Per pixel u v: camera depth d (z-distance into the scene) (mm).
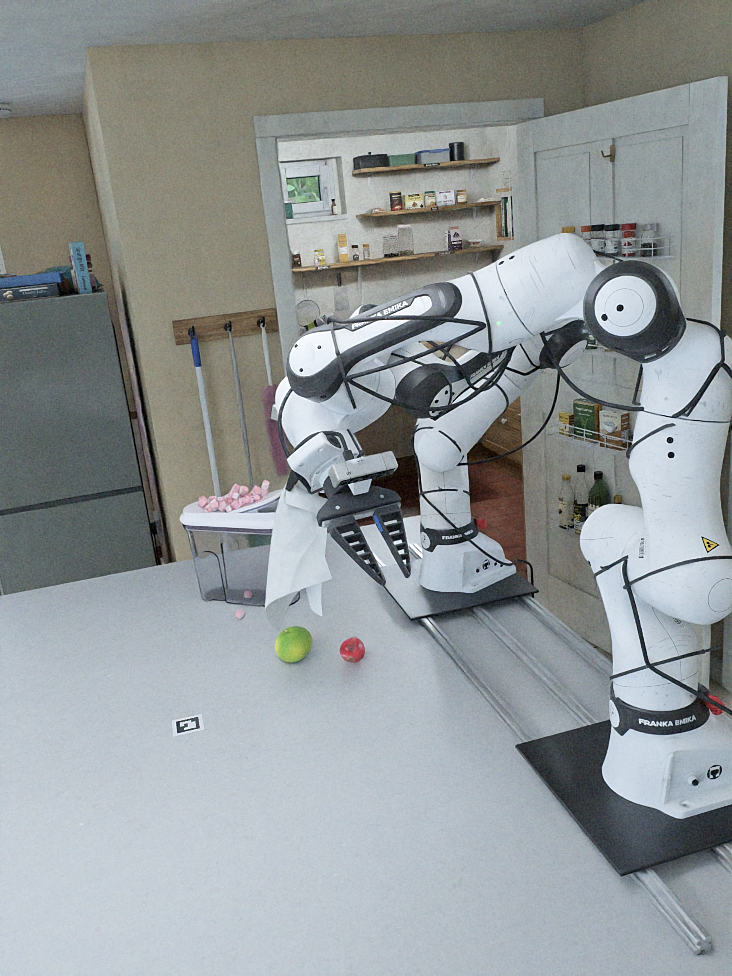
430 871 1119
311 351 1127
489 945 998
